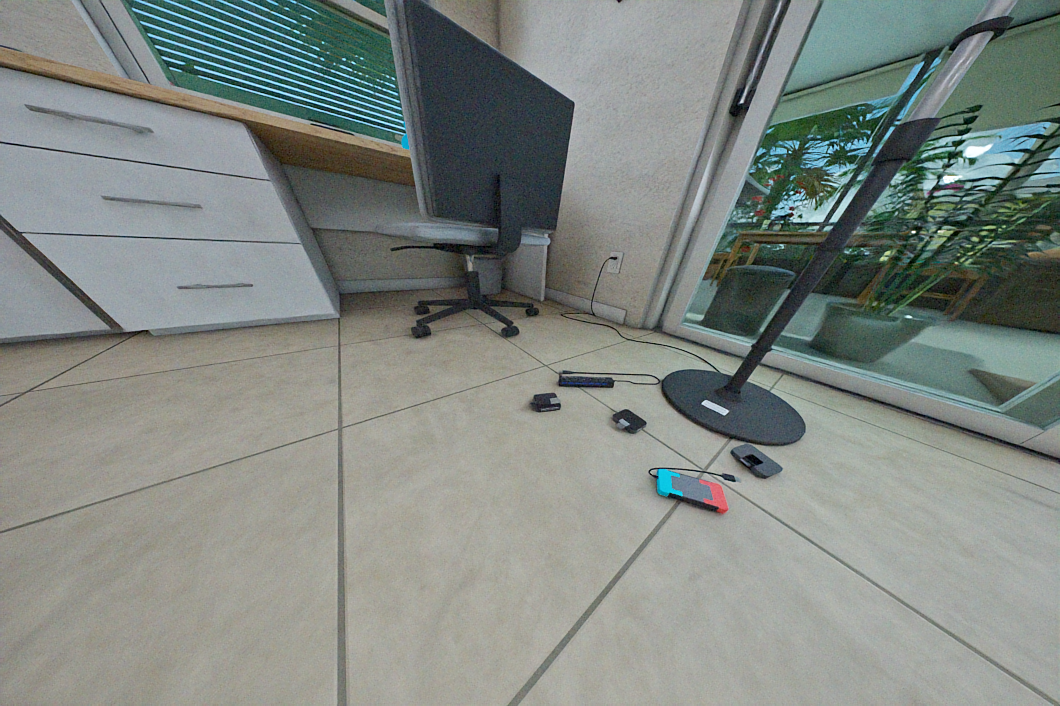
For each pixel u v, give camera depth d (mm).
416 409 492
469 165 550
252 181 642
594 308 1246
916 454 467
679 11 667
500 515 314
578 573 264
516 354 761
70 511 286
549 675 200
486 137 542
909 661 220
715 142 722
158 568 245
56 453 352
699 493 348
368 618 223
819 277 407
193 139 566
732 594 256
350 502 316
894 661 220
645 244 942
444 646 211
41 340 647
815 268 403
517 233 705
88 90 477
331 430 426
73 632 204
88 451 359
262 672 192
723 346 884
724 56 626
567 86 998
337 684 190
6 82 436
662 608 242
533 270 1432
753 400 572
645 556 282
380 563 260
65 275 605
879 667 216
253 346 695
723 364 794
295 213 851
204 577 241
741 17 596
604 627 228
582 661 208
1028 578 287
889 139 319
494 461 389
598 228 1090
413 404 506
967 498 384
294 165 997
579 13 875
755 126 658
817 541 310
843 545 308
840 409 595
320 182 1062
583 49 902
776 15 582
